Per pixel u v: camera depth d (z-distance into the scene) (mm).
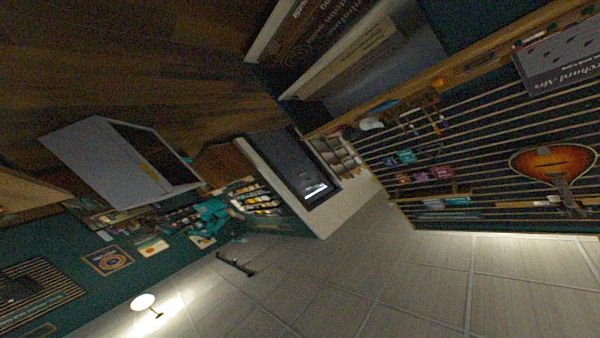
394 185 1581
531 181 1057
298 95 1134
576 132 859
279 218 3719
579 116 826
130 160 1264
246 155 2936
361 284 1901
